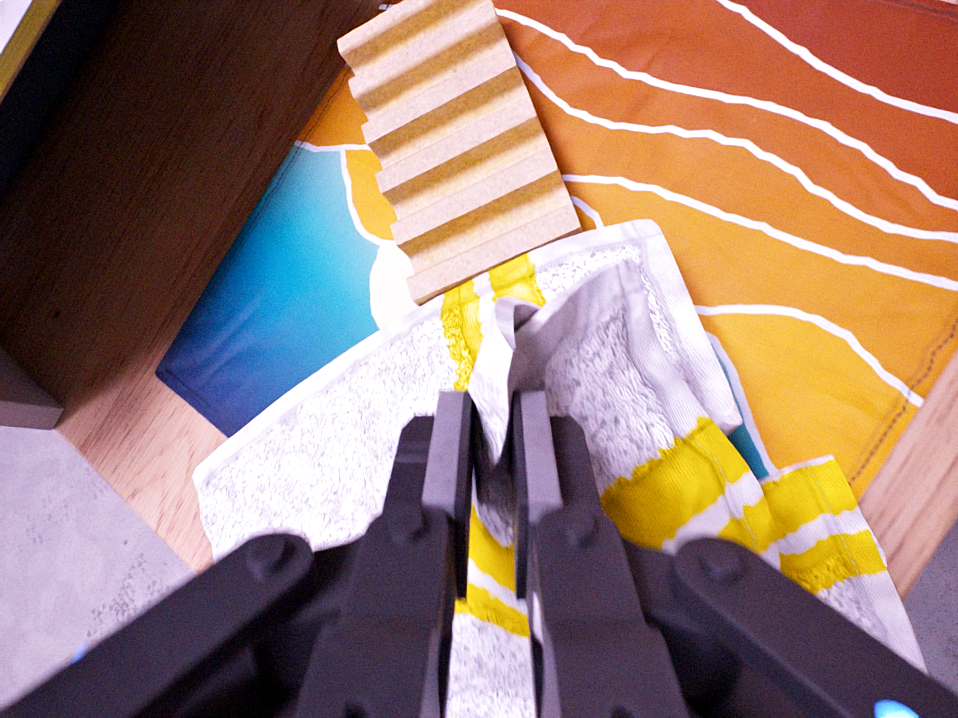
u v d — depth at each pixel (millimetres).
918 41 242
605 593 75
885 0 248
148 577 1258
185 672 67
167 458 331
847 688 64
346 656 62
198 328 339
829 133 246
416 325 245
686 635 78
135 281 364
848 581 207
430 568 79
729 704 83
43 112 420
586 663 61
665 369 161
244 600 75
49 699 64
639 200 268
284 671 82
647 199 267
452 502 92
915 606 820
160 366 344
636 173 270
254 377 320
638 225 230
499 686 179
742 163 255
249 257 336
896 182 235
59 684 65
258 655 81
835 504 207
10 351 390
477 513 136
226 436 319
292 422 290
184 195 364
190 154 369
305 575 79
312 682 60
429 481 97
